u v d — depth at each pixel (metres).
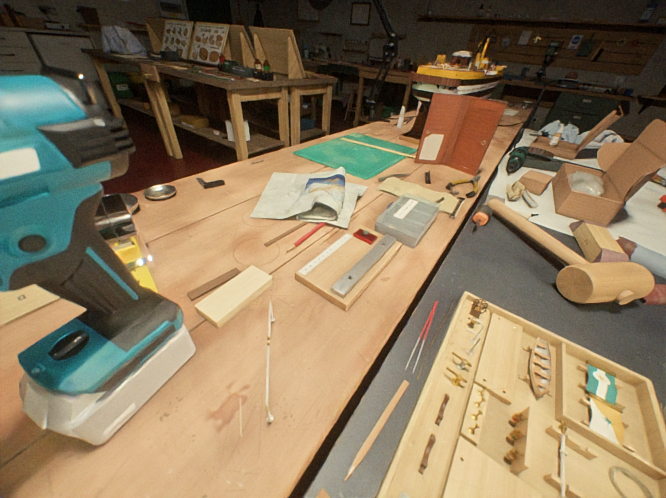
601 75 3.208
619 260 0.452
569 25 3.170
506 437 0.247
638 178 0.569
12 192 0.124
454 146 0.757
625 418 0.270
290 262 0.392
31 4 3.160
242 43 2.135
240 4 5.041
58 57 3.134
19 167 0.120
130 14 3.882
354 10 4.455
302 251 0.420
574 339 0.348
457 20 3.747
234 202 0.518
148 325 0.216
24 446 0.201
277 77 2.057
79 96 3.411
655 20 2.809
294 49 1.951
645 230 0.613
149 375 0.223
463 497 0.205
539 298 0.404
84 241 0.168
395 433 0.246
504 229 0.562
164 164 2.467
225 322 0.301
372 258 0.382
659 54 2.895
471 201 0.613
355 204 0.554
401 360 0.304
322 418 0.233
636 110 3.177
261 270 0.357
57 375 0.176
